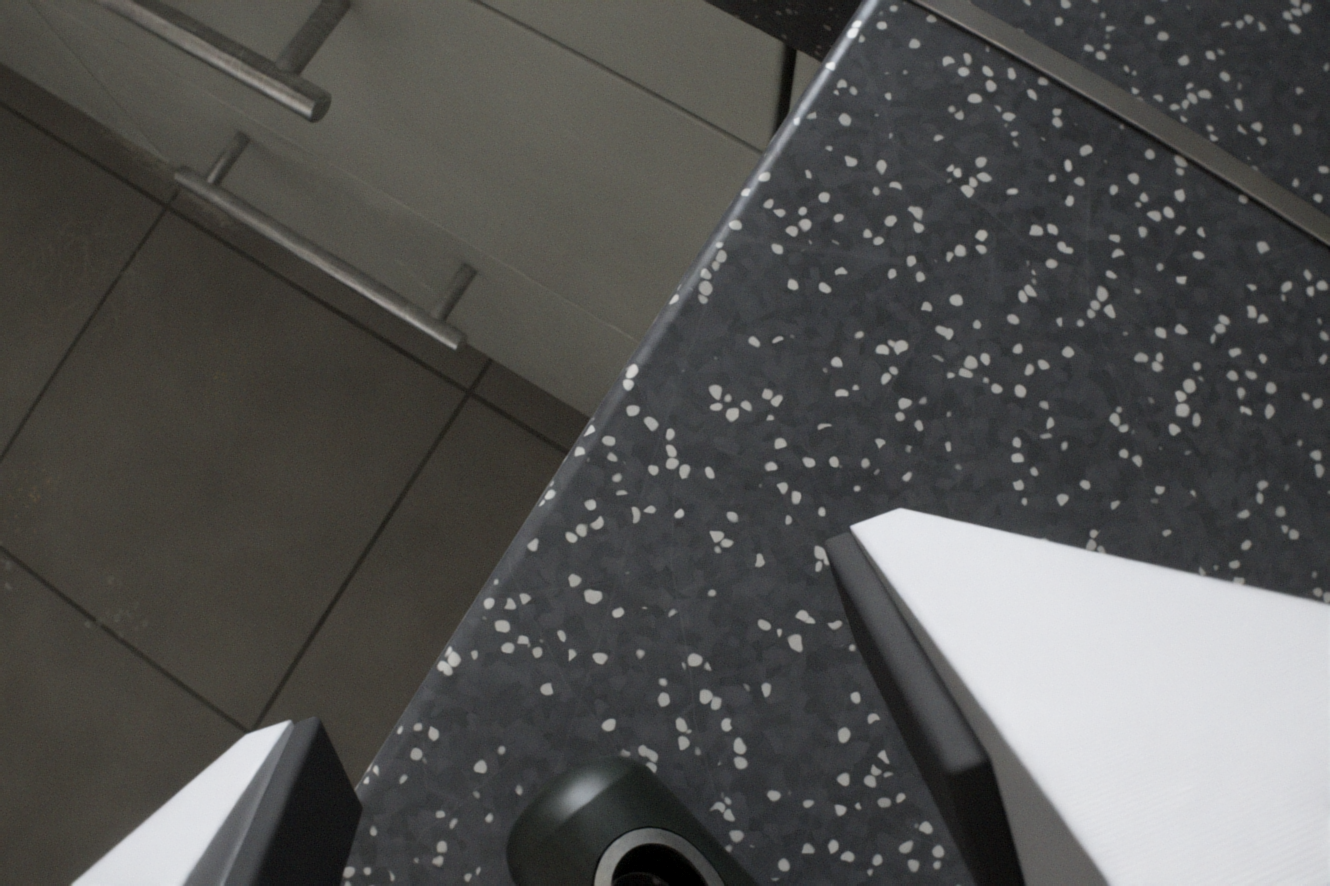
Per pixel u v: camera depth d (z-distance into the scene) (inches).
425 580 43.07
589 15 14.20
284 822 2.96
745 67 13.30
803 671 6.72
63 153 46.65
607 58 14.99
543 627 6.82
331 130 24.97
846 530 6.85
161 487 44.02
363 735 42.18
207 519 43.75
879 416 6.96
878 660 2.85
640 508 6.92
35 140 46.83
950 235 7.14
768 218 7.19
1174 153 7.19
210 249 45.61
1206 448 6.85
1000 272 7.08
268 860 2.79
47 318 45.41
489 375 44.29
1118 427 6.90
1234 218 7.10
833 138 7.27
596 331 27.70
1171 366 6.95
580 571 6.87
